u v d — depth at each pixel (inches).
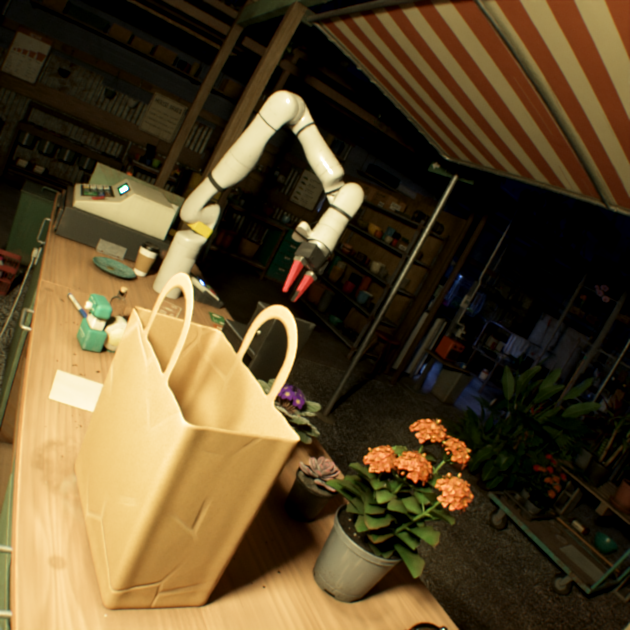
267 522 30.26
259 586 24.62
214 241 288.66
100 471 22.22
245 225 309.54
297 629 22.86
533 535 117.99
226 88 251.08
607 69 48.55
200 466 17.60
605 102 54.36
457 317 221.15
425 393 233.58
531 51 56.65
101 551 20.08
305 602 25.00
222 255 304.76
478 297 419.79
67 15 201.80
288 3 92.12
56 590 18.18
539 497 123.22
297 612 24.02
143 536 17.73
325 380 181.40
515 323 453.53
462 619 85.78
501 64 63.94
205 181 57.39
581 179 78.88
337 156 294.75
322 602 25.58
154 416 18.68
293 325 21.83
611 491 148.06
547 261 398.42
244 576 24.81
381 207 235.94
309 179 309.65
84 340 38.22
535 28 51.71
